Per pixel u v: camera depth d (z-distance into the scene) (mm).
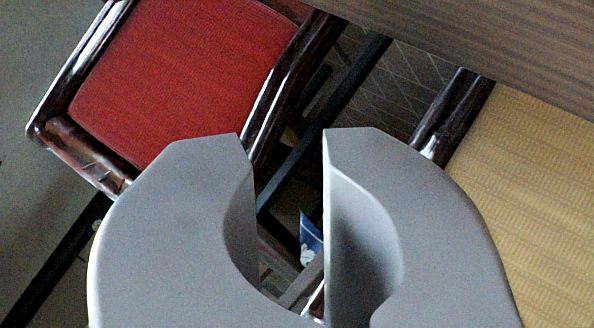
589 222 835
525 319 842
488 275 149
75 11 4618
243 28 1369
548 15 424
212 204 172
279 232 2580
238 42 1366
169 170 190
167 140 1379
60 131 1483
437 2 494
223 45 1375
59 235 5130
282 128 1334
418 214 166
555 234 852
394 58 2979
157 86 1407
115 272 153
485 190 911
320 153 4925
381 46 2569
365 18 583
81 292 5424
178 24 1416
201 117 1363
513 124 914
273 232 2561
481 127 938
